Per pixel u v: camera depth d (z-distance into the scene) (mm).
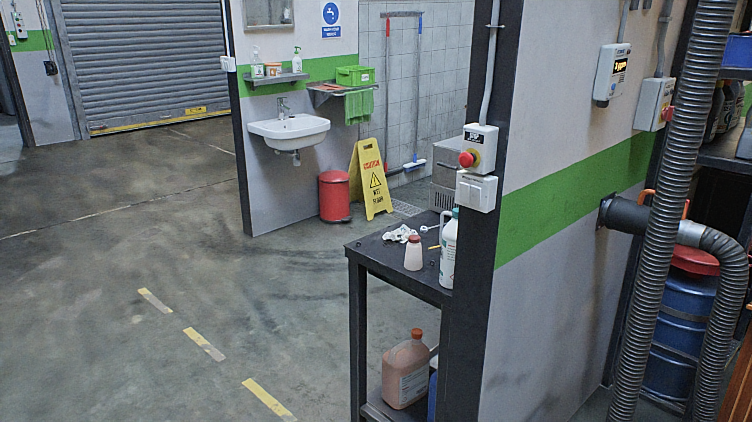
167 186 4960
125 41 6450
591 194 1750
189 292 3247
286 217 4141
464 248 1452
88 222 4194
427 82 4871
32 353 2708
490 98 1263
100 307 3092
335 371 2588
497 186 1319
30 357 2679
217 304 3126
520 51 1194
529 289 1614
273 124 3670
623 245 2157
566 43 1335
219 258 3655
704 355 1766
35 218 4258
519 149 1321
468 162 1259
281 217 4105
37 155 5815
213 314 3031
